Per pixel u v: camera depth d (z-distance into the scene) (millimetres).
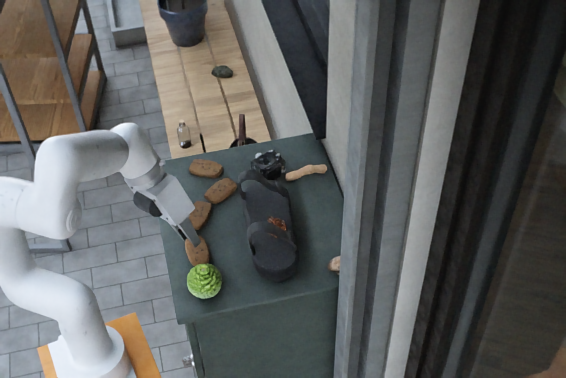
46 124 3204
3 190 1214
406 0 959
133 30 3575
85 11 3186
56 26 2740
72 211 1204
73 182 1190
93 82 3365
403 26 988
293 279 1559
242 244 1625
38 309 1348
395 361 1627
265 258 1533
